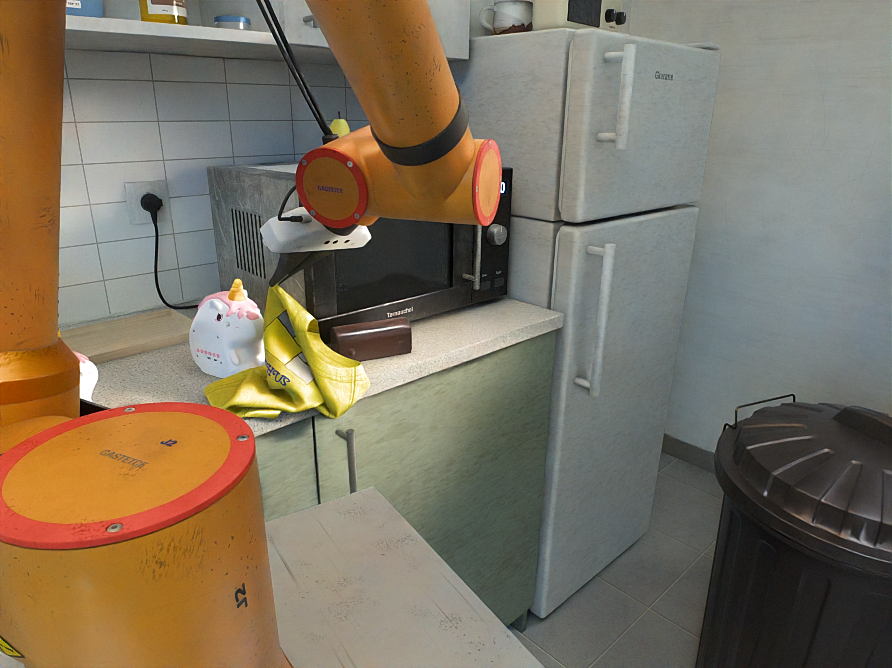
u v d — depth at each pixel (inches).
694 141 57.44
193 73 47.57
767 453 43.59
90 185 44.75
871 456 40.70
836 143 70.16
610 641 61.99
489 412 47.52
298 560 20.32
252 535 10.94
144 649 9.55
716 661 49.58
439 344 42.93
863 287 71.60
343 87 56.93
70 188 43.91
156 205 47.13
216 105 49.46
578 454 58.03
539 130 48.57
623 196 51.40
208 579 9.95
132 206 46.88
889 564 35.68
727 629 47.63
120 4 42.86
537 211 50.64
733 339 84.88
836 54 68.02
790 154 74.06
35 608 9.09
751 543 43.80
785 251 77.15
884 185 67.66
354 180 22.40
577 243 48.71
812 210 73.73
